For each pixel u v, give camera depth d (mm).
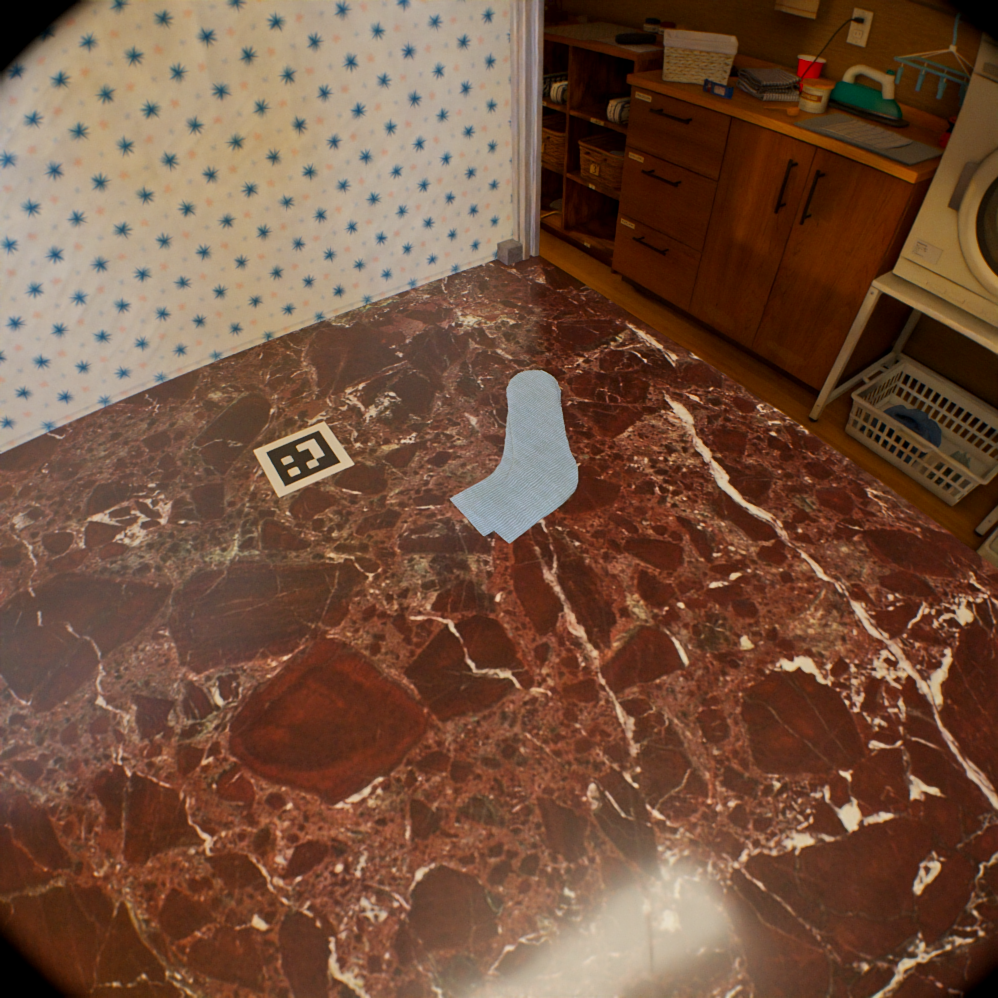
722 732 427
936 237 1395
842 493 574
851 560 523
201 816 389
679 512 561
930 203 1362
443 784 406
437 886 364
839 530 545
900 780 398
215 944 337
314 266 721
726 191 1845
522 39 642
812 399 2041
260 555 533
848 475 590
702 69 1765
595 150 2311
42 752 412
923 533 541
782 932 340
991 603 489
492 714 438
